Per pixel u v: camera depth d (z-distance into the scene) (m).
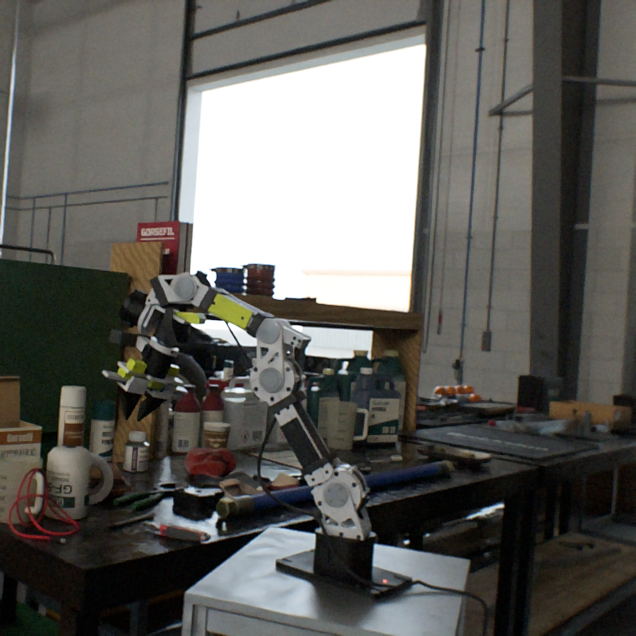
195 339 7.424
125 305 1.499
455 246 8.066
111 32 12.451
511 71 7.719
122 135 12.114
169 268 2.556
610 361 6.936
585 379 7.082
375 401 2.919
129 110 12.022
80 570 1.328
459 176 8.071
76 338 2.411
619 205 6.943
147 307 1.480
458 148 8.093
